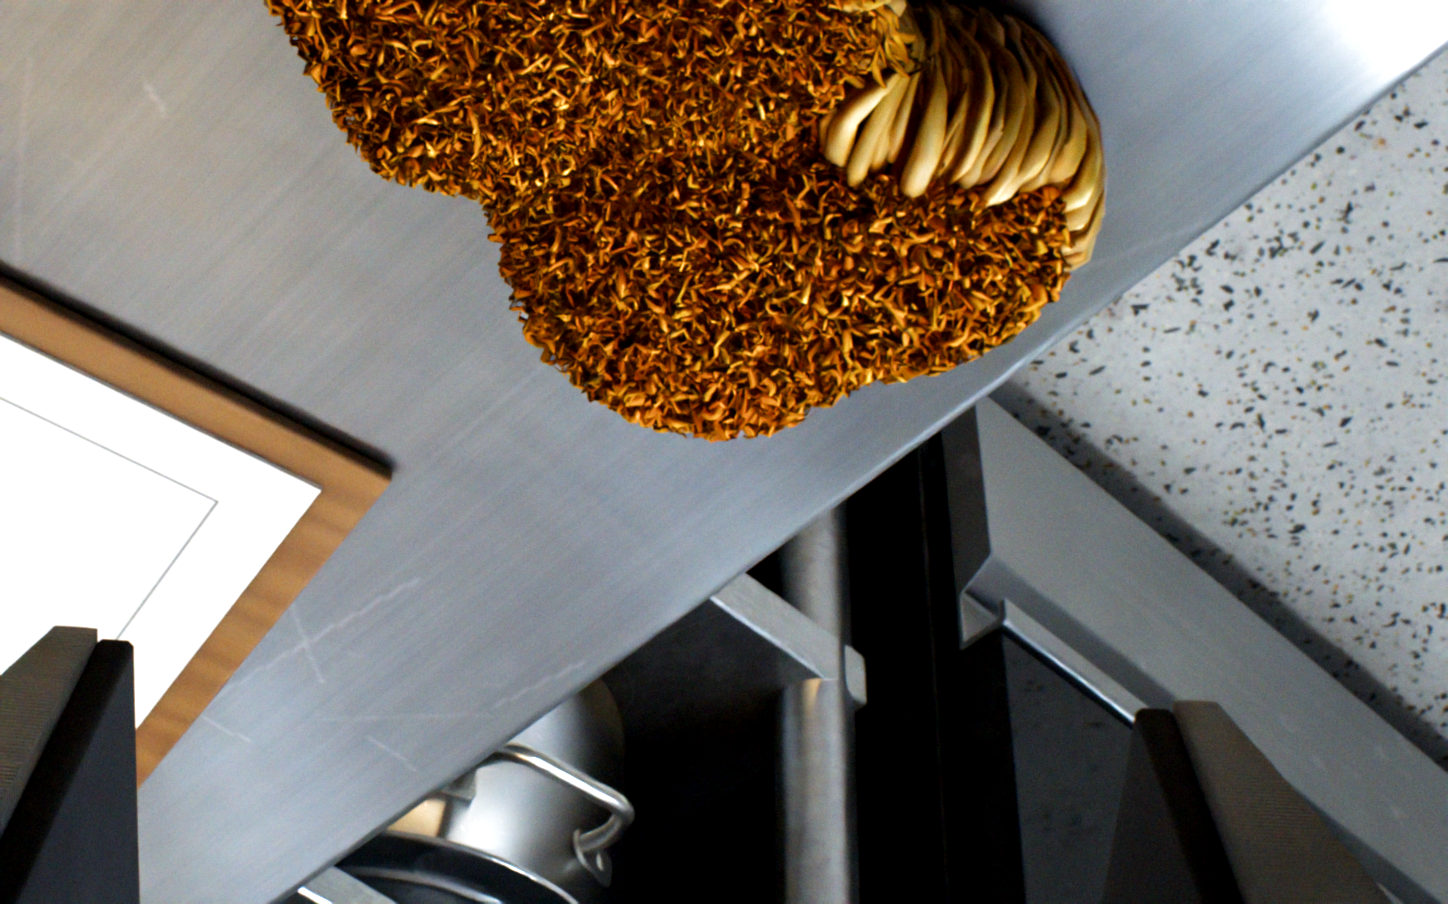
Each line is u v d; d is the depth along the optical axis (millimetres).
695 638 1214
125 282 331
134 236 326
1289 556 1525
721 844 1350
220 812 405
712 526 348
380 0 261
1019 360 321
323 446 344
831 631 1249
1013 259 277
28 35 306
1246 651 1449
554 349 297
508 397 337
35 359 337
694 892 1345
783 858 1149
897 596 1343
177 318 334
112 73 309
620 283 281
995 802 1176
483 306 327
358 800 398
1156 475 1494
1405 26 279
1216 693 1387
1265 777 114
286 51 303
